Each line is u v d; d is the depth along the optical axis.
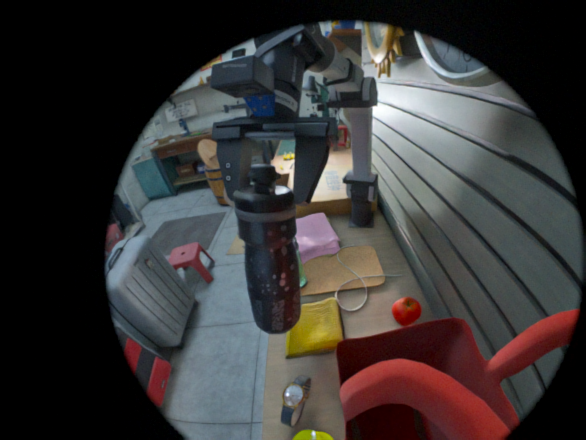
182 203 2.653
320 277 0.561
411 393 0.094
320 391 0.368
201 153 2.074
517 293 0.244
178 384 1.050
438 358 0.268
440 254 0.427
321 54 0.219
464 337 0.207
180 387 1.039
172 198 2.801
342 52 1.401
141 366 0.849
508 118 0.212
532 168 0.206
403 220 0.604
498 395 0.159
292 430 0.321
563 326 0.105
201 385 1.058
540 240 0.212
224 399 1.013
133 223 2.158
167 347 1.212
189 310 1.324
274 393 0.365
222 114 2.648
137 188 2.538
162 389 0.933
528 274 0.225
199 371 1.115
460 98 0.287
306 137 0.215
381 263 0.599
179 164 2.855
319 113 2.865
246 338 1.273
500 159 0.241
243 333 1.298
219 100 2.514
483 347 0.317
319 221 0.700
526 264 0.226
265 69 0.153
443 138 0.355
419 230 0.527
